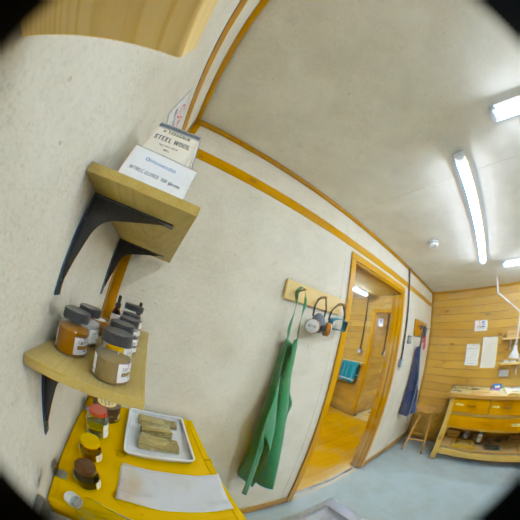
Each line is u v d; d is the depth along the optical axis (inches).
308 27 15.16
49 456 4.24
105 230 16.13
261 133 37.35
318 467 50.34
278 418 30.22
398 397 64.38
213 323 32.71
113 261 22.11
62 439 7.60
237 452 29.43
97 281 18.16
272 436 27.86
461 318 76.20
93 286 17.09
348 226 55.74
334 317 44.30
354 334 140.20
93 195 10.73
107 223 16.01
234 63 22.95
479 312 67.08
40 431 4.55
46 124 3.46
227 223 36.81
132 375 10.64
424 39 9.98
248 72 24.42
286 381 33.35
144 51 6.08
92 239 13.50
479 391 43.13
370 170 38.43
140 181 10.01
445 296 89.92
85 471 5.56
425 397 74.94
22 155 2.99
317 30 15.30
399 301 70.10
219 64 22.14
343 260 52.07
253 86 27.02
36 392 5.57
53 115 3.56
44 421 5.47
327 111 28.67
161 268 29.80
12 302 4.24
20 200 3.79
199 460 16.29
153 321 27.83
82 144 6.69
